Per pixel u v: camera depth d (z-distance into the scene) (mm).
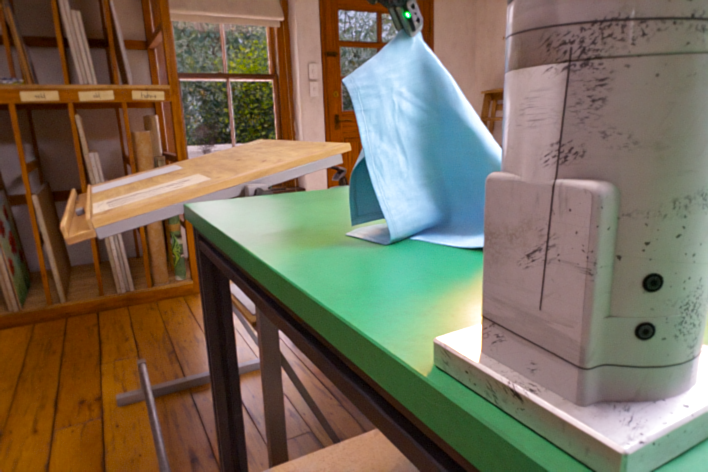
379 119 522
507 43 220
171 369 2031
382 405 341
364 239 573
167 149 3416
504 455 213
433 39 4364
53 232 2769
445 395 247
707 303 207
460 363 251
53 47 3072
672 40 171
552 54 190
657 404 202
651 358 199
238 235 620
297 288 417
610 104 181
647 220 186
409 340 307
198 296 2900
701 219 189
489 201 231
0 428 1663
